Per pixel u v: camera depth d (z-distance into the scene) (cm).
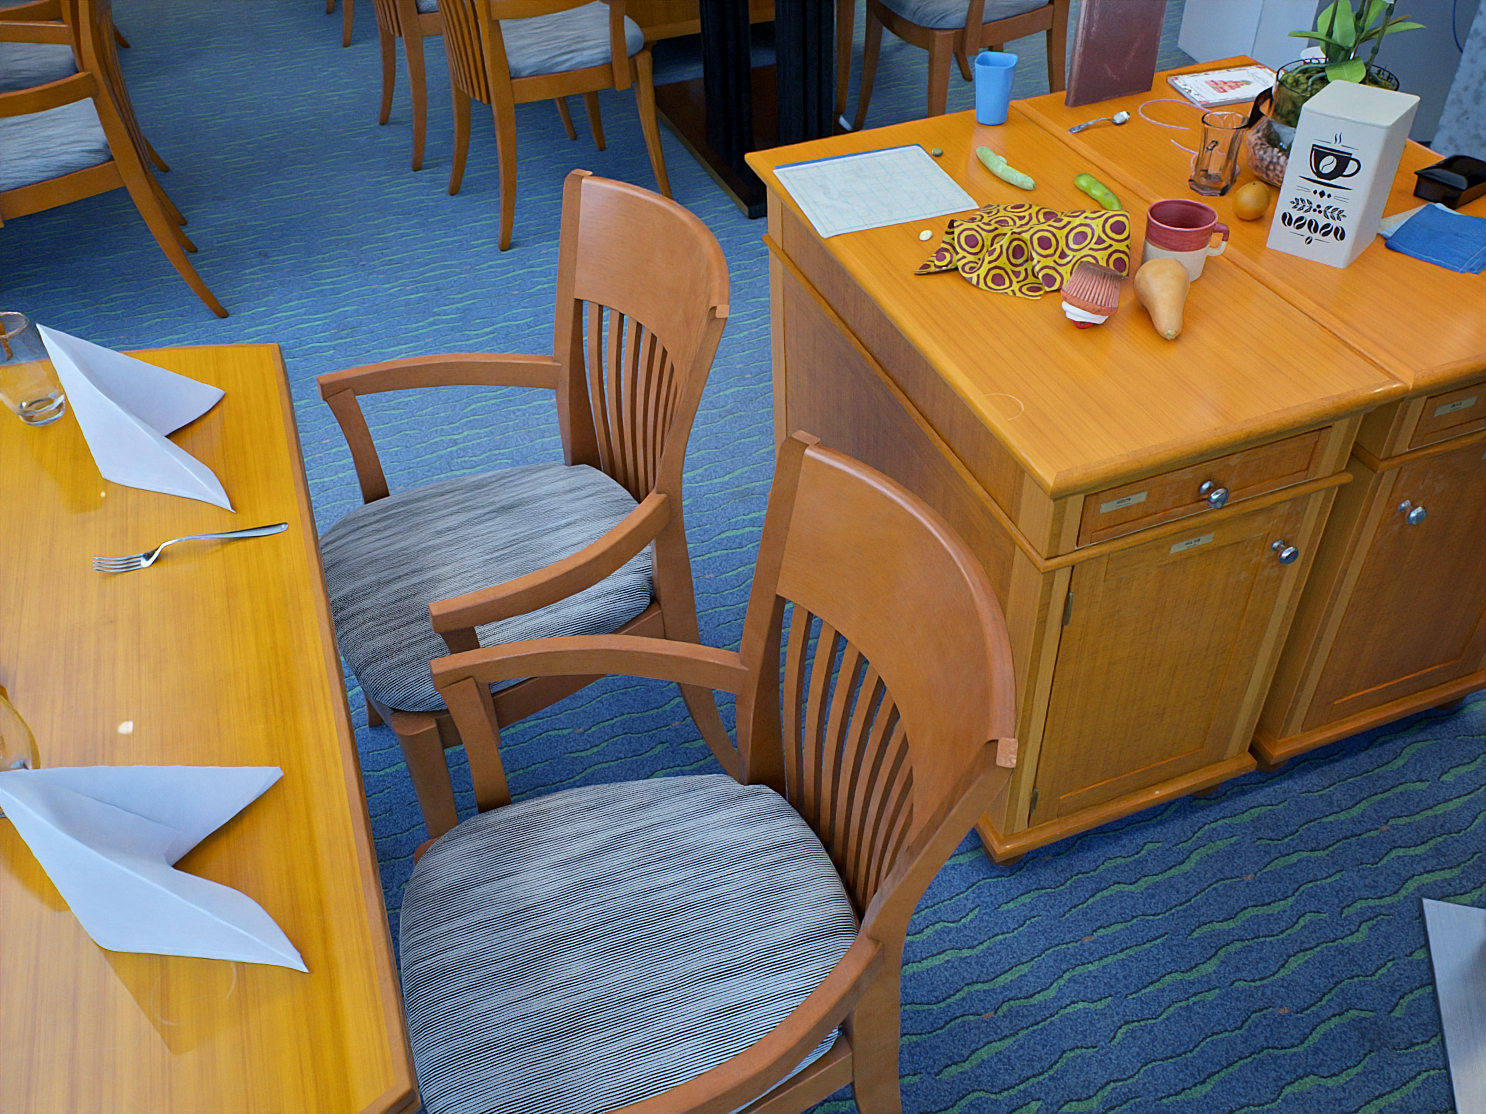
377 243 356.4
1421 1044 171.0
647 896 135.4
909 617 118.5
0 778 92.3
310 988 100.3
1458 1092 164.9
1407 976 178.4
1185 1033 173.2
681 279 164.5
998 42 351.1
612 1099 119.3
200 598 135.3
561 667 142.5
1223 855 194.3
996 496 156.5
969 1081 169.2
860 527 123.4
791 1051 106.1
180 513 146.4
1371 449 161.0
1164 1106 165.9
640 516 159.5
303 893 106.9
